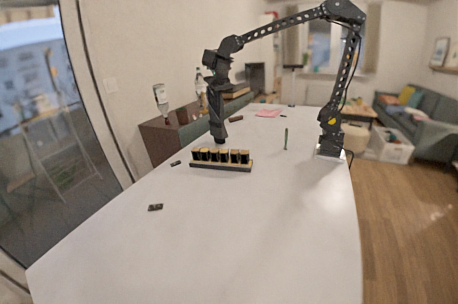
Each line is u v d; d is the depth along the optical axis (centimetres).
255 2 245.4
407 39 216.5
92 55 68.1
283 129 93.9
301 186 51.2
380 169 156.6
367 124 270.9
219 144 83.0
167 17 106.3
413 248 76.3
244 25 222.9
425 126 129.5
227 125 106.7
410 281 59.8
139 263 31.4
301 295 24.4
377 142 183.1
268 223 40.2
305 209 42.8
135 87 97.8
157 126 96.2
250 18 237.6
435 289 48.8
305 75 346.9
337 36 279.7
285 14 301.6
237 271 30.1
